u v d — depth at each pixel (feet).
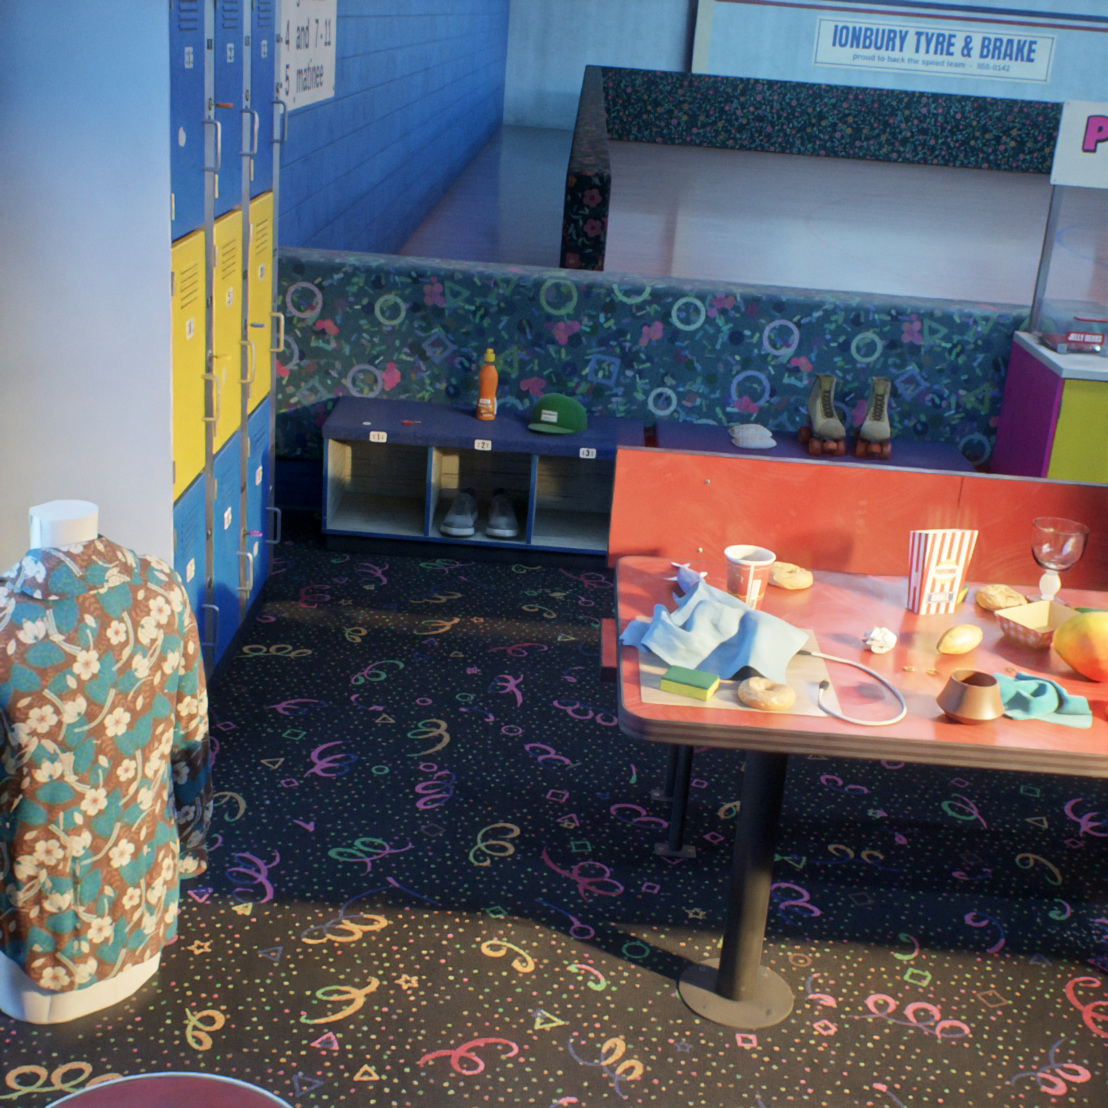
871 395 16.664
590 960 9.887
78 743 8.308
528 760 12.443
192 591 11.657
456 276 16.974
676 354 17.208
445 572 16.381
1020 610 9.264
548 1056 8.950
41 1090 8.356
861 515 11.115
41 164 10.058
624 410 17.433
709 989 9.639
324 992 9.362
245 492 13.381
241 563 13.451
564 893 10.612
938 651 8.745
